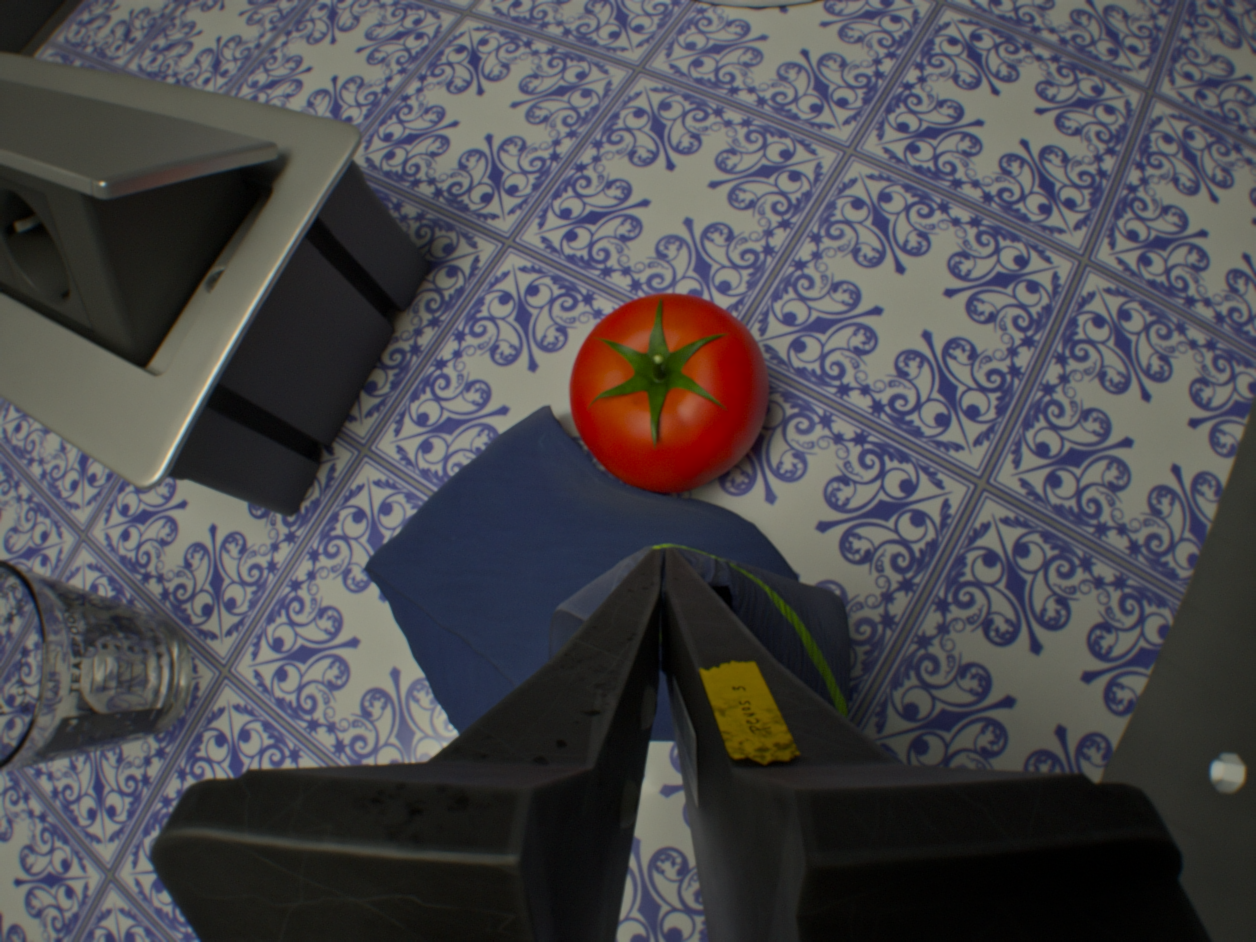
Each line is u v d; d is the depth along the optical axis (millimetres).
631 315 211
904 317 246
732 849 72
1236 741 198
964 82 267
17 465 287
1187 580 210
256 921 50
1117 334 233
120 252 180
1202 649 207
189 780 239
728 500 238
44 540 274
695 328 206
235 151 189
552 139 286
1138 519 217
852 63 276
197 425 199
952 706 212
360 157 298
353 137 205
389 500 255
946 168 258
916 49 274
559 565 236
